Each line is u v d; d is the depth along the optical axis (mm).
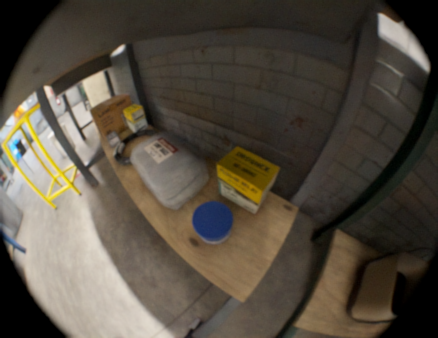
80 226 526
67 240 431
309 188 391
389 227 279
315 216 590
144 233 571
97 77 1442
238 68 419
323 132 368
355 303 136
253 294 392
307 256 477
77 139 1287
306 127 401
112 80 1343
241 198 436
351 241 325
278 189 663
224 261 344
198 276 452
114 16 54
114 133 744
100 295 289
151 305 332
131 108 767
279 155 544
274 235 393
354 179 359
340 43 146
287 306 331
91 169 871
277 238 385
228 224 340
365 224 386
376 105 198
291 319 211
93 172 847
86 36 60
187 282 430
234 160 401
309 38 185
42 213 479
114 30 91
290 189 609
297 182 558
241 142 639
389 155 222
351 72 177
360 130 273
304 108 368
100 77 1490
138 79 726
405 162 129
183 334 253
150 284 403
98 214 608
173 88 698
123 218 614
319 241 494
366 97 211
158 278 428
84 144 1165
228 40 301
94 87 1492
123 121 830
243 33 264
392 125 181
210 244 381
